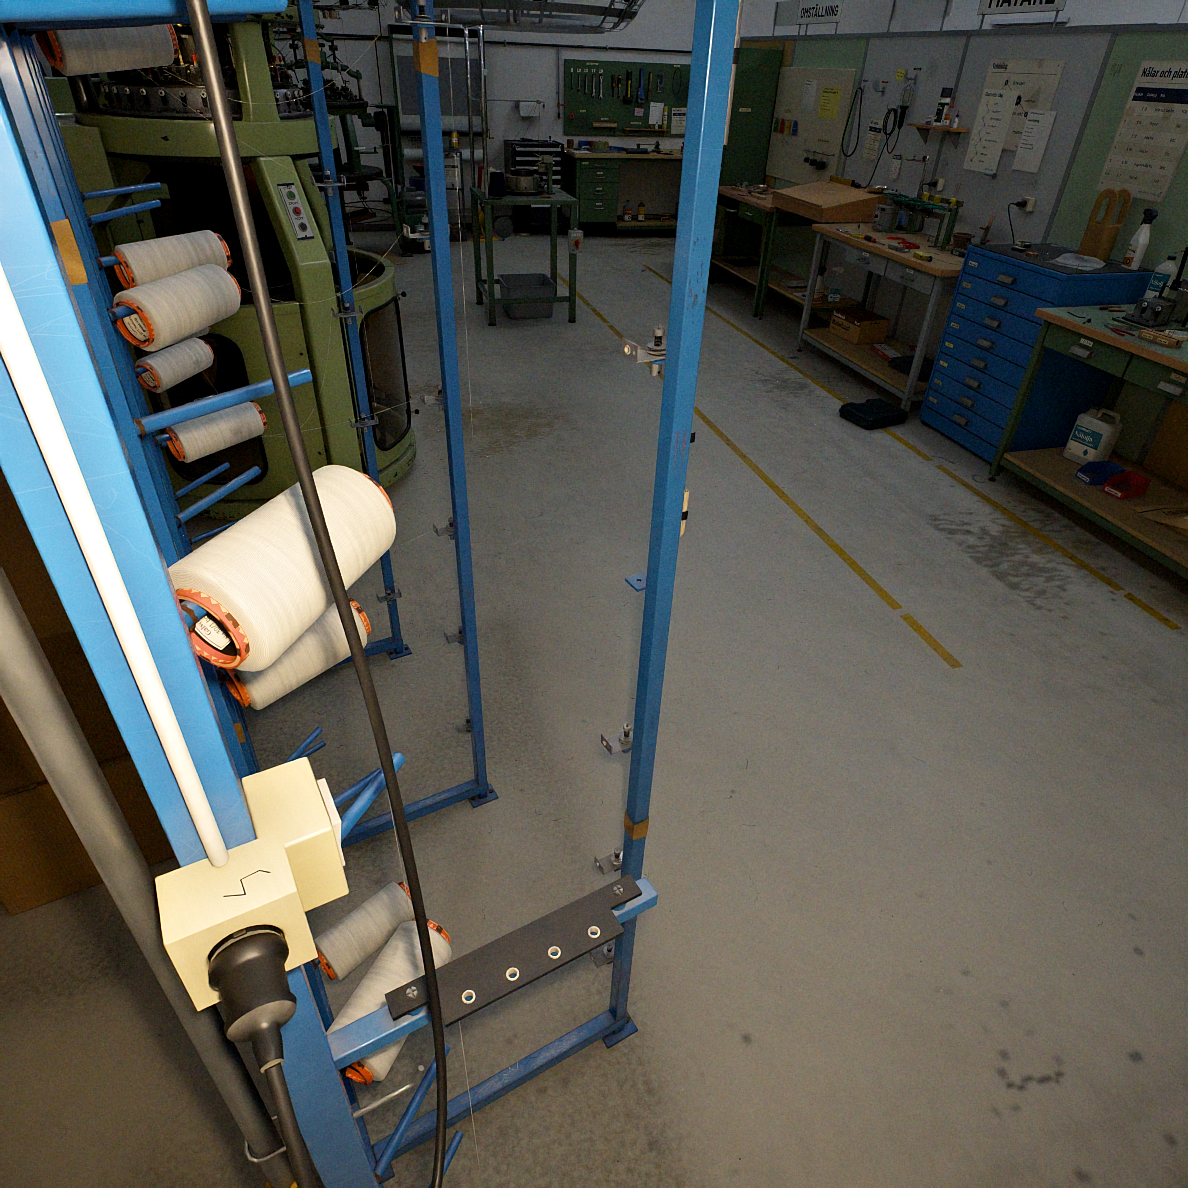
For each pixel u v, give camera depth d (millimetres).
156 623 344
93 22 575
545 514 3640
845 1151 1536
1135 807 2294
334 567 425
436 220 1348
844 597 3155
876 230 5284
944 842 2164
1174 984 1846
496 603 3033
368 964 1815
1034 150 4351
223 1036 533
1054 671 2809
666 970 1829
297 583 516
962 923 1959
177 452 1475
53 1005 1713
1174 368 3057
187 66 2728
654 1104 1593
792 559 3386
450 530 1738
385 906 1310
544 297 6161
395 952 921
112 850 405
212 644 529
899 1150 1541
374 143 8724
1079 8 7243
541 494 3805
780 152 6855
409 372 5190
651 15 8758
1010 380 4032
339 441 3315
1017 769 2403
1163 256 3742
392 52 8234
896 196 4996
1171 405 3799
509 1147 1521
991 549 3520
